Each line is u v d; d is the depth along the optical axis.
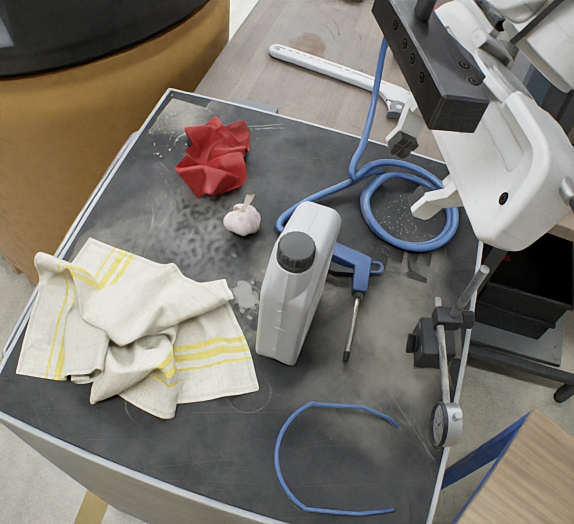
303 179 1.004
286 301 0.663
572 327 2.042
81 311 0.764
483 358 1.774
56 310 0.825
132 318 0.777
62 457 0.829
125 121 1.335
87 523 1.532
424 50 0.299
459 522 0.712
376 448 0.756
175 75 1.341
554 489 0.741
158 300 0.816
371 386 0.806
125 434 0.738
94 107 1.250
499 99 0.333
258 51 1.385
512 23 0.301
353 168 0.957
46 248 1.673
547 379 1.915
